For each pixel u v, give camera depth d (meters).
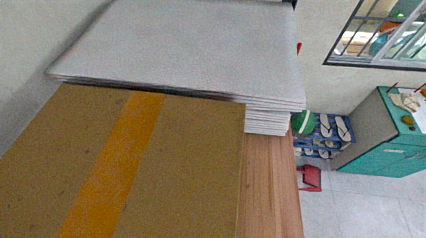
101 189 0.187
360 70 1.378
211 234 0.165
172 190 0.186
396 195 1.855
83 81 0.311
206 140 0.216
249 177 0.329
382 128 1.392
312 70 1.430
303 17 1.116
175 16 0.387
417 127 1.258
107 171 0.197
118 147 0.212
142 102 0.247
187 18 0.383
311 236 1.679
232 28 0.360
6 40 0.272
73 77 0.307
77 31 0.391
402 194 1.859
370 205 1.810
